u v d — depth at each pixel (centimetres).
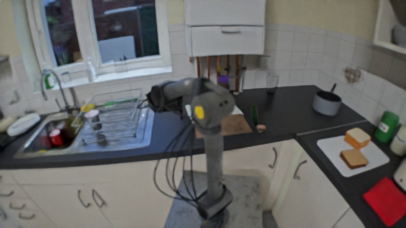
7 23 74.3
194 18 80.3
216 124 38.5
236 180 77.8
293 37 123.3
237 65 119.2
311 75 143.1
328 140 80.5
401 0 47.5
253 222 60.1
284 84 142.5
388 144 74.9
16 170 69.8
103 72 126.3
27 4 84.0
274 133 89.0
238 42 90.2
